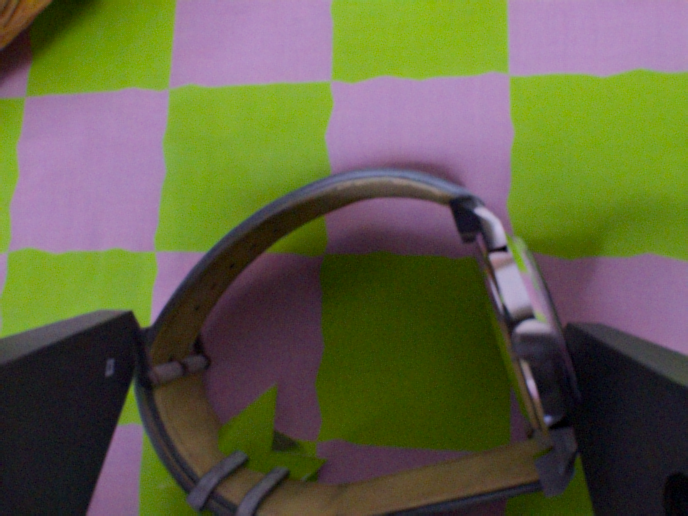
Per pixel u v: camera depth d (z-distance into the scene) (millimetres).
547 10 116
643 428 69
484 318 110
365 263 116
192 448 100
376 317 114
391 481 100
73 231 127
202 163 124
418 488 92
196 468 97
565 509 103
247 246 102
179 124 126
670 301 105
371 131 119
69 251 127
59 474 75
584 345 89
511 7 118
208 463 100
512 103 115
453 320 111
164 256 123
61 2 136
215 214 122
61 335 78
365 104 120
